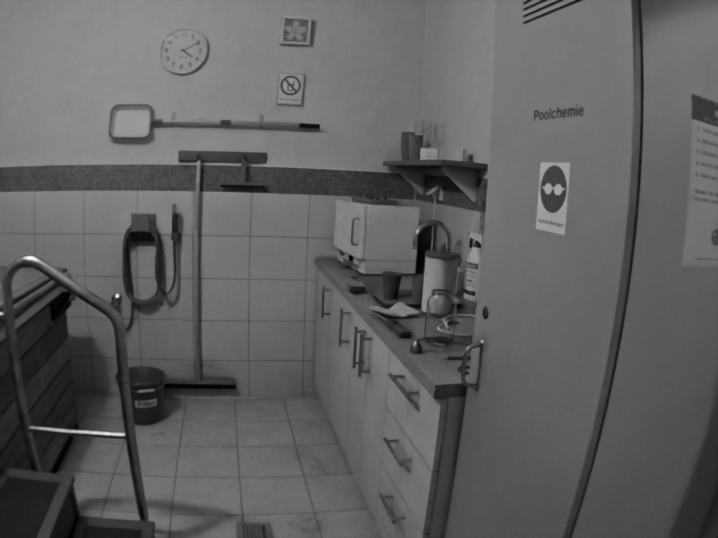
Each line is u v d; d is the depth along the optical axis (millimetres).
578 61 843
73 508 1468
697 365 846
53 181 2643
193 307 2983
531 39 991
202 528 1843
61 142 2618
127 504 1904
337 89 2967
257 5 2759
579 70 843
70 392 2360
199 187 2832
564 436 879
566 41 873
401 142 2979
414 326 1799
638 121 720
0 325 1507
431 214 2927
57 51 2505
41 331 1982
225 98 2821
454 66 2604
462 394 1308
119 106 2638
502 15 1103
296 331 3161
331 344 2703
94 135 2665
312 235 3084
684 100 737
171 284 2928
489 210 1199
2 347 1546
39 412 1876
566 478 857
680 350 824
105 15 2541
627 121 731
